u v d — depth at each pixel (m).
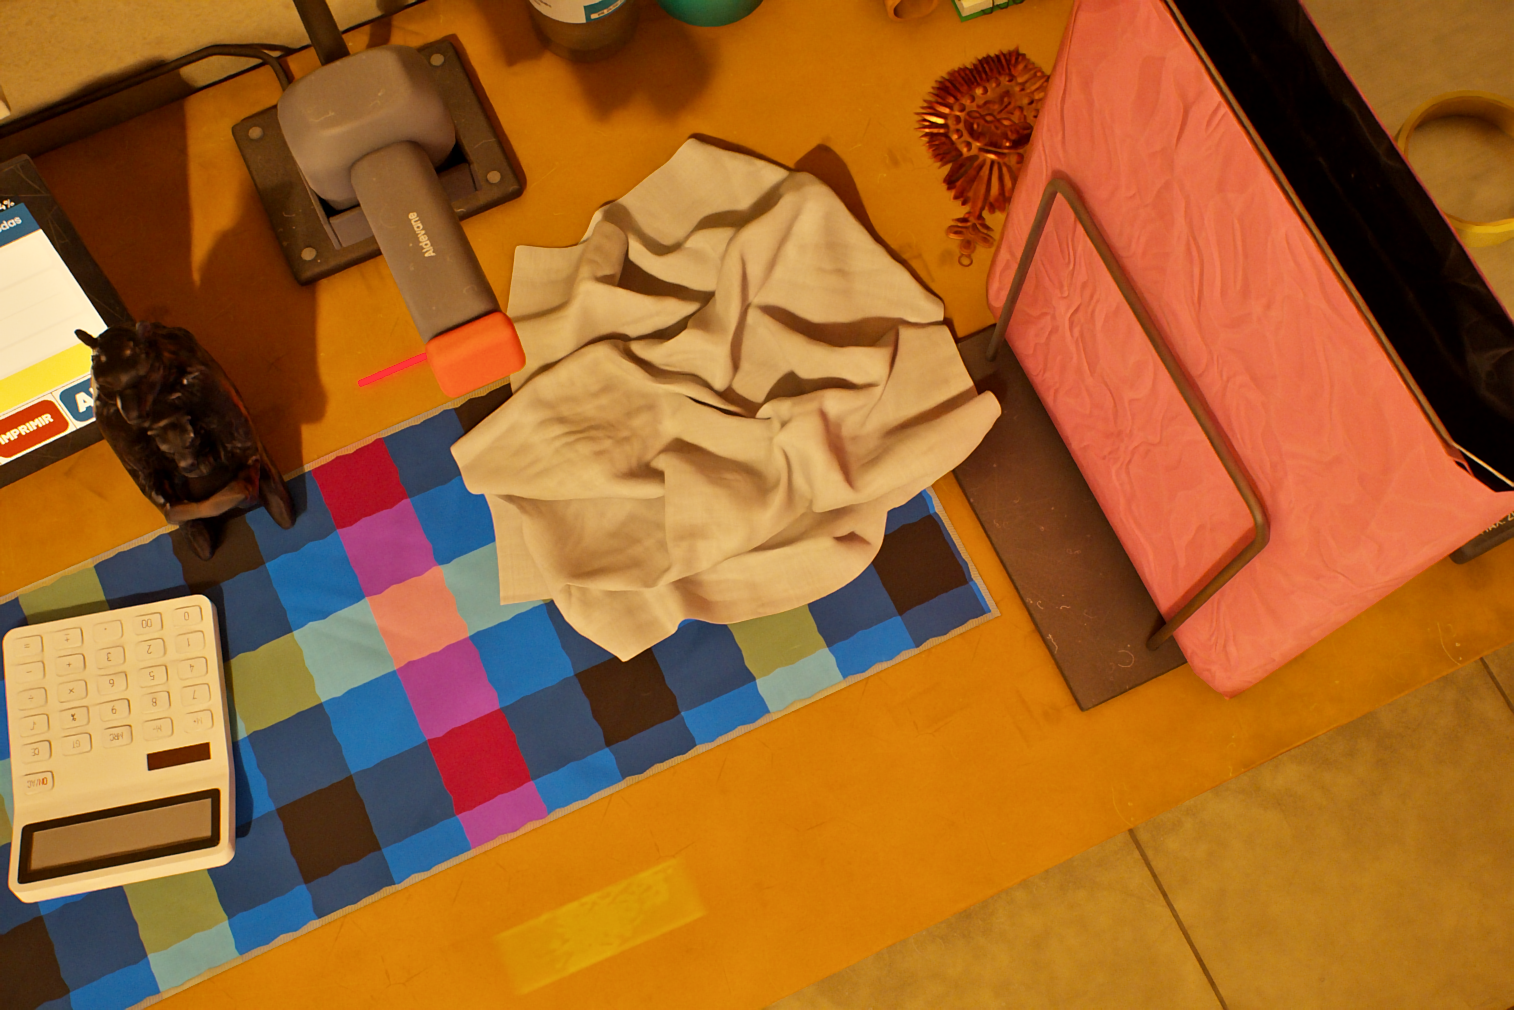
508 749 0.898
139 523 0.937
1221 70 0.681
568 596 0.904
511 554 0.928
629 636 0.908
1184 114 0.631
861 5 1.031
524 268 0.979
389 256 0.688
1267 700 0.905
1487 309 0.581
